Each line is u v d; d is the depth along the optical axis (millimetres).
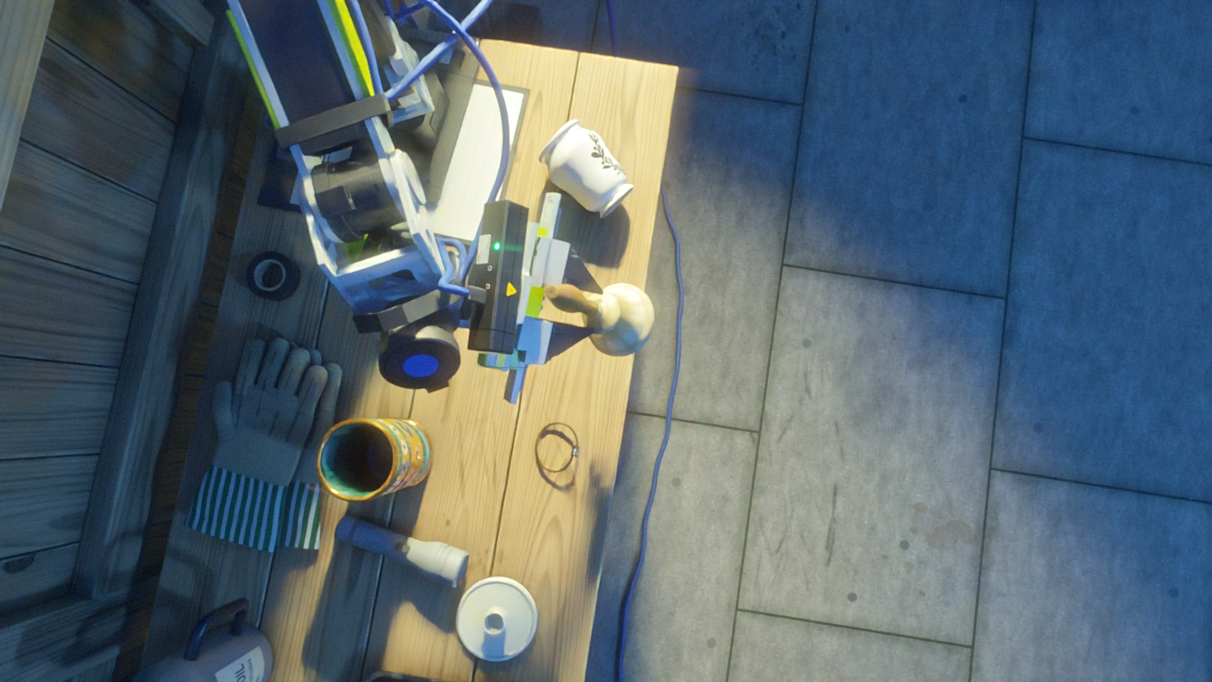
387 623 842
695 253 1808
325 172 494
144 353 838
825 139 1839
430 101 812
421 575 848
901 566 1721
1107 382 1768
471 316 550
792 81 1857
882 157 1834
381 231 552
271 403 837
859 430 1757
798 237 1811
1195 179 1824
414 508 857
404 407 870
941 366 1774
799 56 1864
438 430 867
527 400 870
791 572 1721
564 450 864
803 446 1754
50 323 729
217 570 850
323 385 845
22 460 720
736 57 1865
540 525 854
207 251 919
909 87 1854
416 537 853
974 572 1719
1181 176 1825
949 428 1757
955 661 1697
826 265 1803
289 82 481
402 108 817
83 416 792
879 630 1705
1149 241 1807
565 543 852
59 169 710
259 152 906
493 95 909
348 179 493
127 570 859
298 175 899
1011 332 1783
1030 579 1717
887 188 1825
